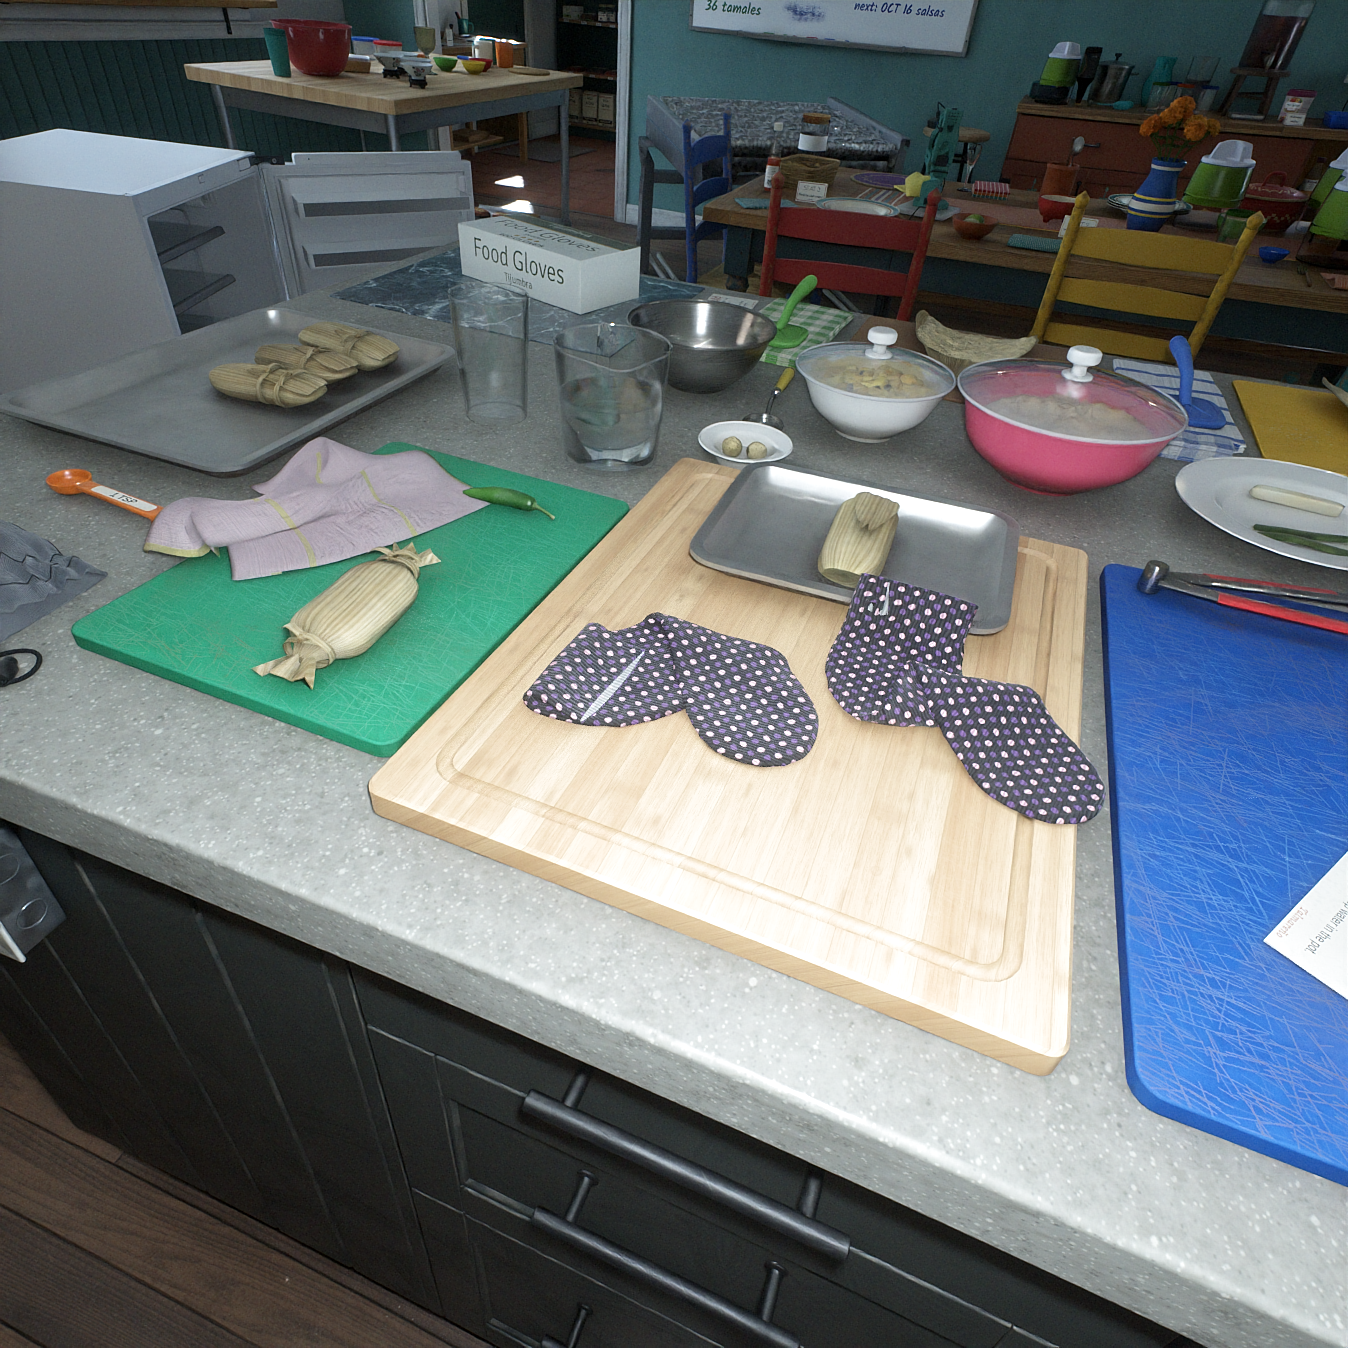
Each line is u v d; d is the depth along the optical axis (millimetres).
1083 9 4307
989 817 460
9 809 488
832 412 849
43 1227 1122
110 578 609
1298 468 845
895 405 815
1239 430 966
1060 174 2874
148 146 2280
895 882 422
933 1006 373
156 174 2051
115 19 4344
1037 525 765
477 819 435
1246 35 4163
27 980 829
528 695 492
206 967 645
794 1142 378
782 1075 365
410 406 874
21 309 2045
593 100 8043
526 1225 709
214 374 842
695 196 2975
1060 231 2584
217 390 864
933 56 4609
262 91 3220
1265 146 3984
